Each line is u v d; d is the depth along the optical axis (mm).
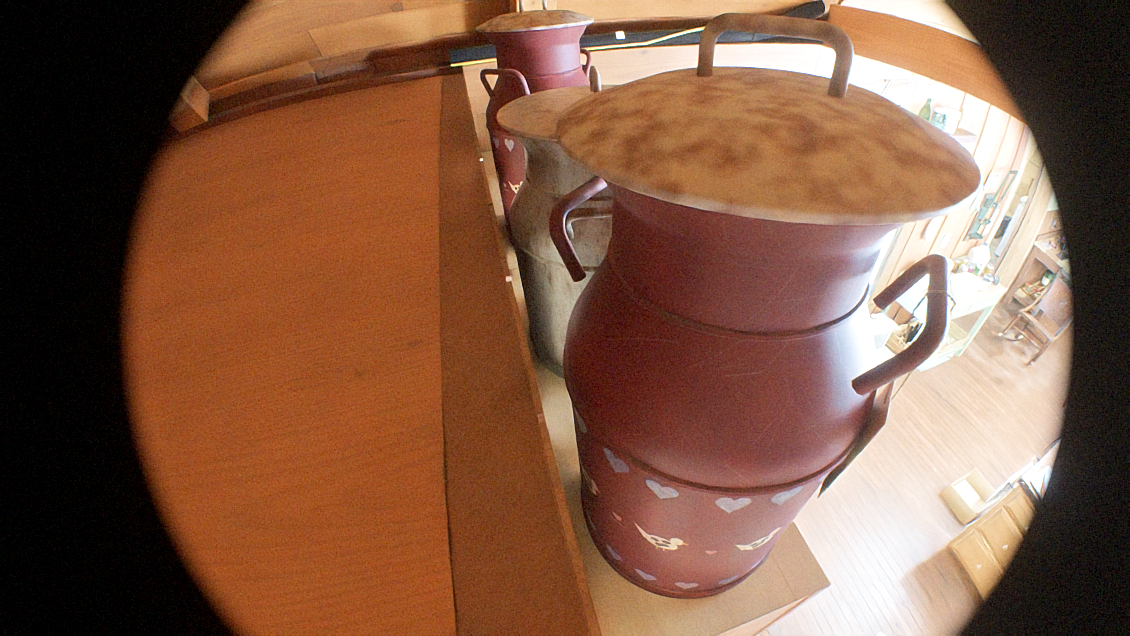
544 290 636
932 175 167
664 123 196
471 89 1500
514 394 352
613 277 302
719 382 255
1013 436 2882
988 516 1964
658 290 253
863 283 240
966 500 2539
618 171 185
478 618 228
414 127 965
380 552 256
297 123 1128
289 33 1200
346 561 251
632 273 268
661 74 263
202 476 294
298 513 275
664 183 173
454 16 1371
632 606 490
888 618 2098
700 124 188
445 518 274
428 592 239
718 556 383
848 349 262
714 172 170
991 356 3534
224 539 256
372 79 1412
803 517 2608
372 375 374
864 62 1841
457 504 282
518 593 238
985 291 2988
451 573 247
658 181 174
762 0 1599
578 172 523
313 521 271
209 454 310
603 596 500
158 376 378
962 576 2189
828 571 2343
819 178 161
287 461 307
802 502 342
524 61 806
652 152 186
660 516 344
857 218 153
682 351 260
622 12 1543
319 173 779
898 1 1681
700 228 200
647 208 212
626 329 284
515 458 307
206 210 700
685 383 263
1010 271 3819
